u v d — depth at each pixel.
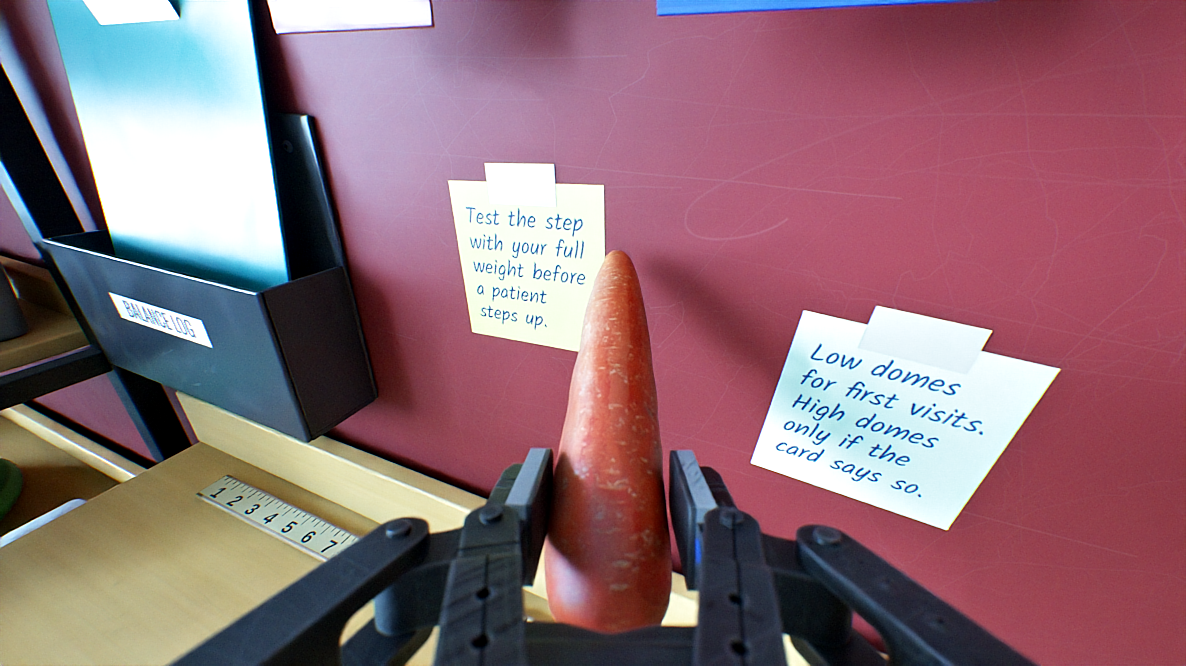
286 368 0.291
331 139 0.278
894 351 0.199
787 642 0.263
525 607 0.344
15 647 0.307
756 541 0.089
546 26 0.201
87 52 0.319
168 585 0.350
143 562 0.367
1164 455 0.176
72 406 0.734
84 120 0.344
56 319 0.485
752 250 0.206
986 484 0.207
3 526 0.616
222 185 0.301
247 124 0.276
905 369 0.200
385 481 0.371
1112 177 0.150
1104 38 0.138
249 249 0.308
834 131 0.175
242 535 0.393
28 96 0.397
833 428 0.225
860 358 0.206
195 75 0.282
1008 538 0.213
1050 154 0.153
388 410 0.376
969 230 0.171
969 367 0.189
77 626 0.321
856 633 0.090
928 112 0.161
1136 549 0.193
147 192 0.337
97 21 0.305
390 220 0.287
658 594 0.115
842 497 0.240
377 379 0.364
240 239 0.309
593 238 0.234
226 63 0.269
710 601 0.066
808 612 0.087
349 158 0.279
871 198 0.179
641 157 0.208
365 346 0.347
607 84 0.201
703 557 0.077
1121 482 0.185
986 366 0.187
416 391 0.350
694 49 0.182
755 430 0.244
